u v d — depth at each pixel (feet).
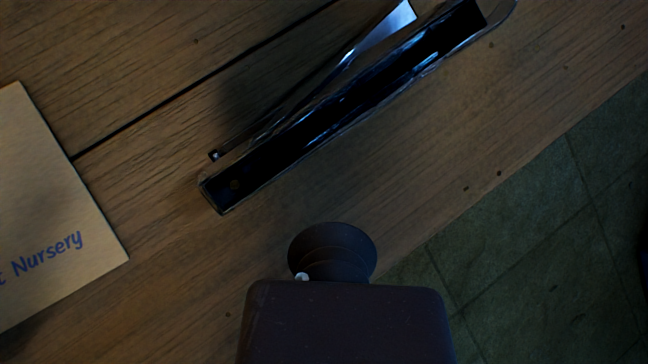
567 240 4.651
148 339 0.906
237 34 0.886
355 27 0.959
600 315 4.946
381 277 4.014
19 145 0.784
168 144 0.871
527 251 4.501
